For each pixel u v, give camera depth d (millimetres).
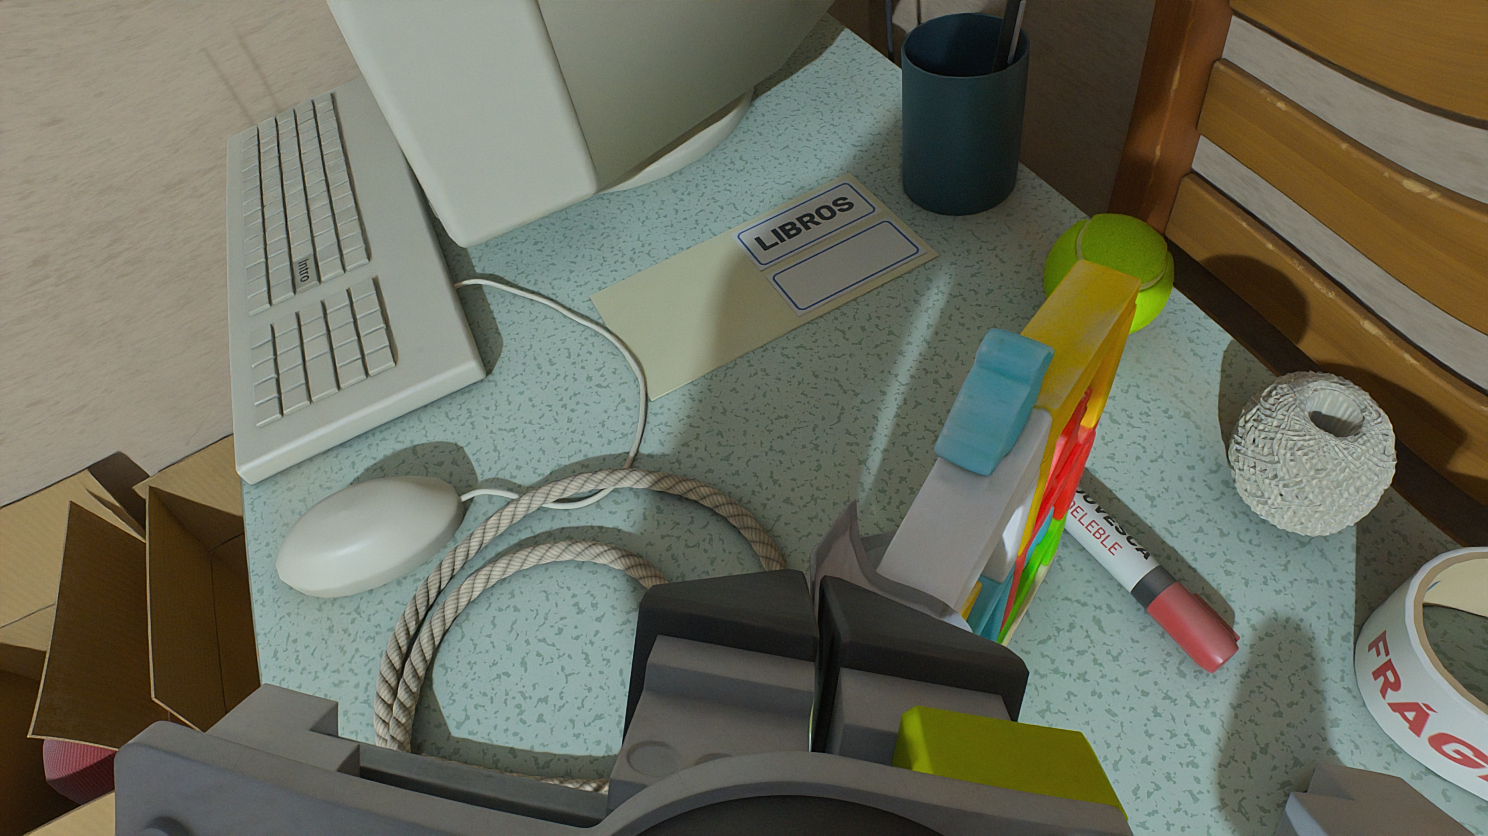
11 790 985
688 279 553
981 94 477
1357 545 368
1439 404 468
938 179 530
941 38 526
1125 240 420
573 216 617
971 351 478
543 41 463
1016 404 197
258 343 552
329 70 801
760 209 587
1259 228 560
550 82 480
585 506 456
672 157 622
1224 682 345
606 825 87
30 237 767
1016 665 116
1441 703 286
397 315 550
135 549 961
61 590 818
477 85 462
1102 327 233
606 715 383
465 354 517
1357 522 375
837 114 641
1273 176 523
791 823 77
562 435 490
